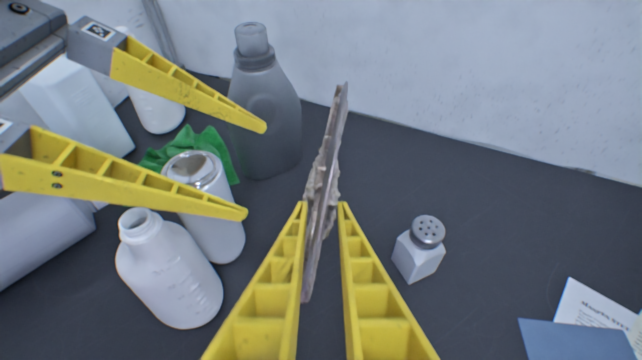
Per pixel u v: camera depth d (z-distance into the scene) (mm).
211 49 742
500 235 499
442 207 534
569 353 390
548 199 545
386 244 488
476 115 598
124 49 195
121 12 661
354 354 71
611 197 548
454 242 491
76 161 141
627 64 453
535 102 544
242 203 539
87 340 400
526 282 450
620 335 403
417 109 636
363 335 81
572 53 474
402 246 423
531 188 560
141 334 405
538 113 553
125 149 600
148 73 188
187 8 685
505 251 481
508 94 553
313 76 675
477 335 404
